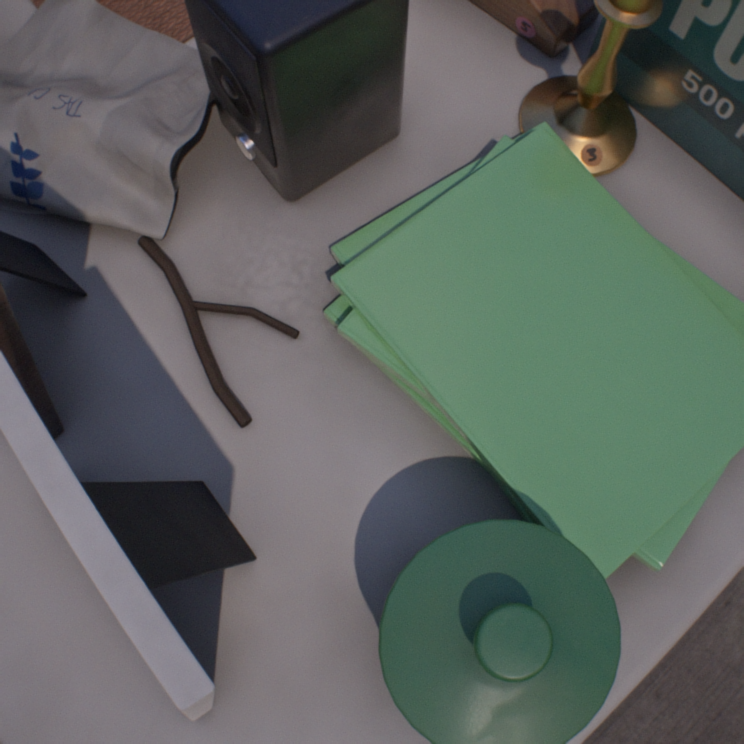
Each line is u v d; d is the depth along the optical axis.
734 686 1.130
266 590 0.459
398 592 0.371
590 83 0.492
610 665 0.361
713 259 0.524
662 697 1.127
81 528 0.265
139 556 0.349
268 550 0.466
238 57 0.404
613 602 0.370
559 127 0.536
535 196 0.494
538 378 0.460
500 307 0.472
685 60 0.484
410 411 0.491
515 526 0.381
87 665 0.444
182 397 0.493
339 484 0.478
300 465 0.481
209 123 0.550
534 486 0.442
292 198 0.521
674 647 1.149
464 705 0.353
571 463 0.446
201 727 0.435
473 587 0.368
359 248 0.502
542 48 0.566
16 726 0.432
